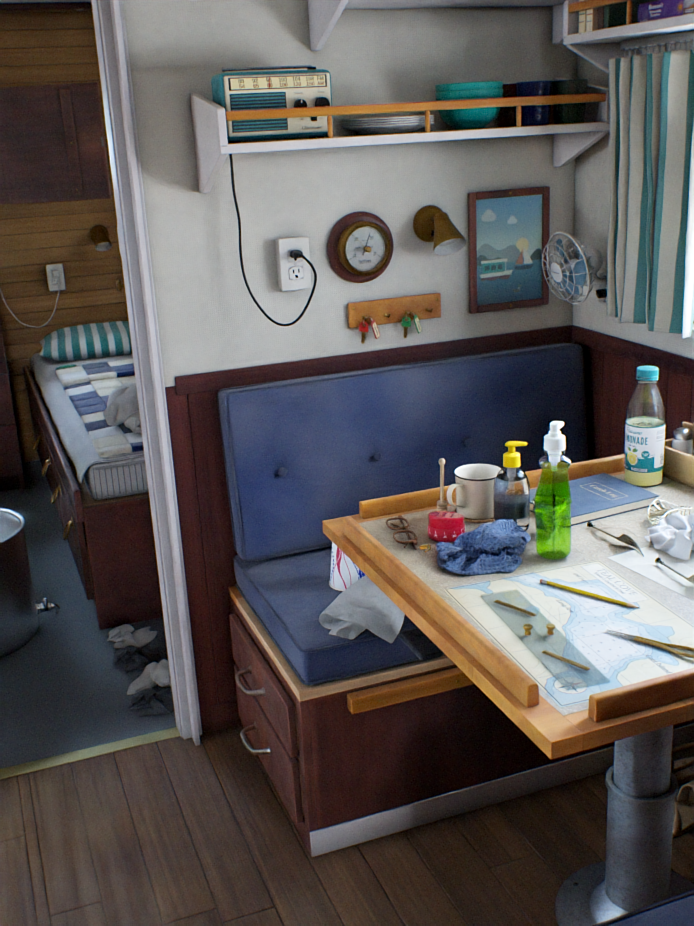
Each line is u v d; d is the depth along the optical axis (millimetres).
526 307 2645
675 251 2124
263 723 2335
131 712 2760
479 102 2211
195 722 2574
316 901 2054
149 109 2195
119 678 2936
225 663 2620
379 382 2455
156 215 2260
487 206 2523
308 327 2453
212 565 2534
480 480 1890
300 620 2168
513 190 2526
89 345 4472
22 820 2346
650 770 1818
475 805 2296
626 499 1941
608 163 2455
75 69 4555
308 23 2262
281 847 2213
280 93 2114
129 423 3293
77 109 4343
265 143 2075
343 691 2100
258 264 2369
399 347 2546
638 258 2228
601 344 2589
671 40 2047
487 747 2271
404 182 2439
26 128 4364
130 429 3364
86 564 3193
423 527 1909
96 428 3415
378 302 2484
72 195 4451
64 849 2243
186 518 2477
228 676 2634
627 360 2508
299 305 2431
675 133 2068
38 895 2111
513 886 2066
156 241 2275
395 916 2005
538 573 1692
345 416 2437
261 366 2432
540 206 2573
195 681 2589
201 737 2629
